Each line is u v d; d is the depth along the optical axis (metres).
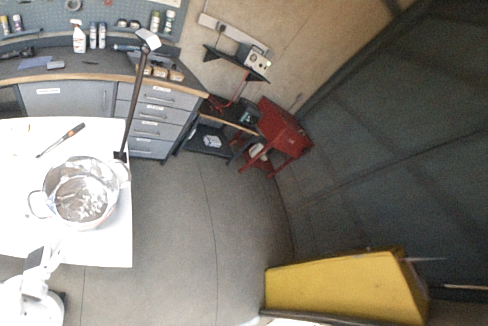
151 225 1.327
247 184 1.468
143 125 1.155
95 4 0.709
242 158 1.640
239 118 1.032
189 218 1.336
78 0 0.652
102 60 0.890
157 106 0.975
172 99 0.891
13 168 0.682
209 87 1.203
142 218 1.356
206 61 0.926
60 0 0.681
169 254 1.217
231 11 0.439
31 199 0.617
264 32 0.430
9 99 1.658
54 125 0.791
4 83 0.859
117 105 1.022
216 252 1.186
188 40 0.843
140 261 1.209
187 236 1.269
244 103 0.917
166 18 0.680
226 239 1.226
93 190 0.626
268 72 0.712
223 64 0.911
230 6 0.409
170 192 1.450
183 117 1.009
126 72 0.802
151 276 1.154
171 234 1.286
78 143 0.731
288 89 0.709
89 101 1.016
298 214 1.031
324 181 0.637
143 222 1.341
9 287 0.291
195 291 1.068
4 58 1.051
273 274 0.893
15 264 1.222
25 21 0.849
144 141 1.313
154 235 1.290
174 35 0.830
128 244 0.540
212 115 1.069
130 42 0.996
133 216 1.366
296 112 0.851
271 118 0.887
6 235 0.563
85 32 0.969
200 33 0.738
